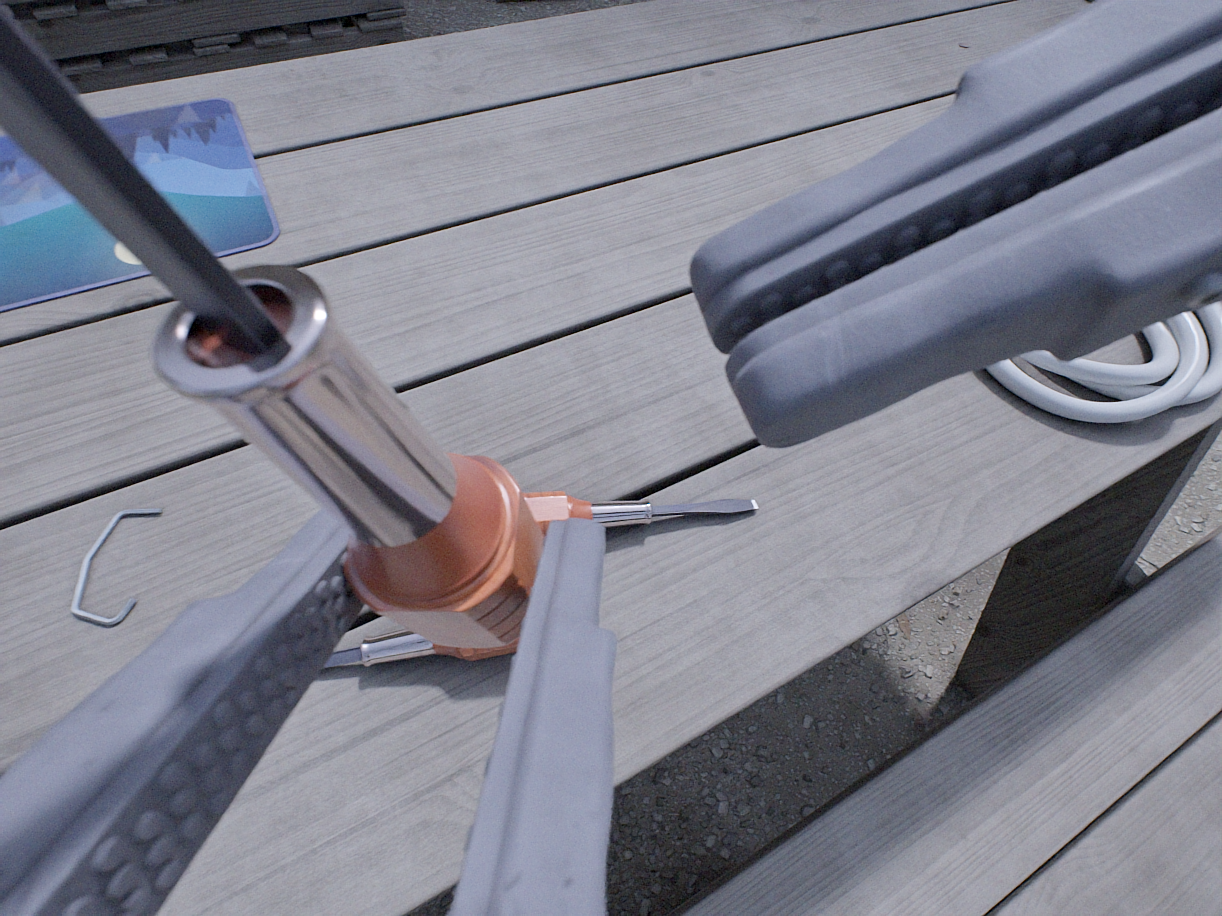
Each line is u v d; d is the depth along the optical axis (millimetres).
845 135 596
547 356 427
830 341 64
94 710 65
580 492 376
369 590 96
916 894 547
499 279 459
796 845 558
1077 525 758
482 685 316
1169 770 620
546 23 652
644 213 512
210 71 1678
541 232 489
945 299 61
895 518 388
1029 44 63
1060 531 783
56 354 392
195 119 519
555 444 392
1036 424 437
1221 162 54
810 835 563
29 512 342
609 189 523
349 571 98
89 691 298
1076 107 60
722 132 581
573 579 97
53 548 331
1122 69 59
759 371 66
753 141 579
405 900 269
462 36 624
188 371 52
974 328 60
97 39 1522
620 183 529
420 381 411
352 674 313
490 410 400
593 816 59
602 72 614
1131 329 65
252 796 283
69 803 55
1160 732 639
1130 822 593
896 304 62
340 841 278
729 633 341
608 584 349
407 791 290
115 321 409
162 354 53
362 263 455
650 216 510
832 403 66
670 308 460
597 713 71
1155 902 561
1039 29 750
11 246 431
